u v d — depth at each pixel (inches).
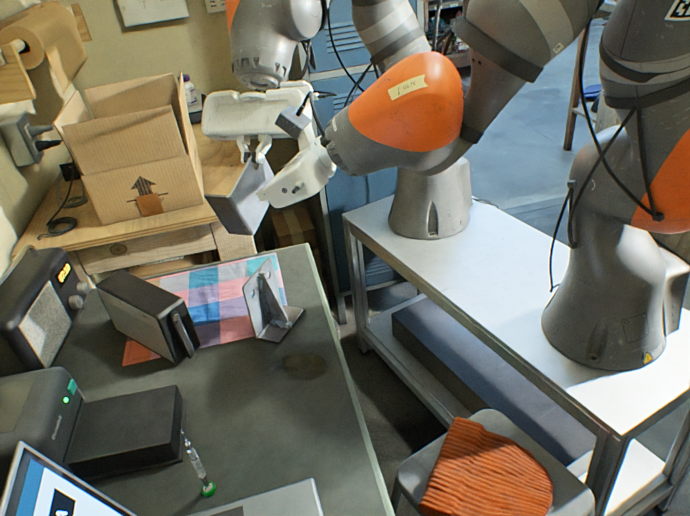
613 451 36.01
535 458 38.58
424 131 26.16
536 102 153.89
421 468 39.00
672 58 26.87
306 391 33.67
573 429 51.23
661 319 38.97
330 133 29.13
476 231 57.15
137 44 70.63
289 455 29.86
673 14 24.87
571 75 170.75
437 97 25.13
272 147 82.72
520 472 36.93
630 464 51.68
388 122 26.45
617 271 36.48
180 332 35.68
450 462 37.95
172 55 72.30
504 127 141.03
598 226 36.53
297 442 30.52
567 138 123.20
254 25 32.79
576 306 39.47
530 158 123.76
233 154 57.16
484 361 59.89
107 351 39.12
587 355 40.22
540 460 38.40
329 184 68.33
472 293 48.59
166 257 48.70
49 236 46.24
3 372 35.29
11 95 44.24
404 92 25.61
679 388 37.22
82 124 40.98
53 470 22.13
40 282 37.42
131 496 28.82
